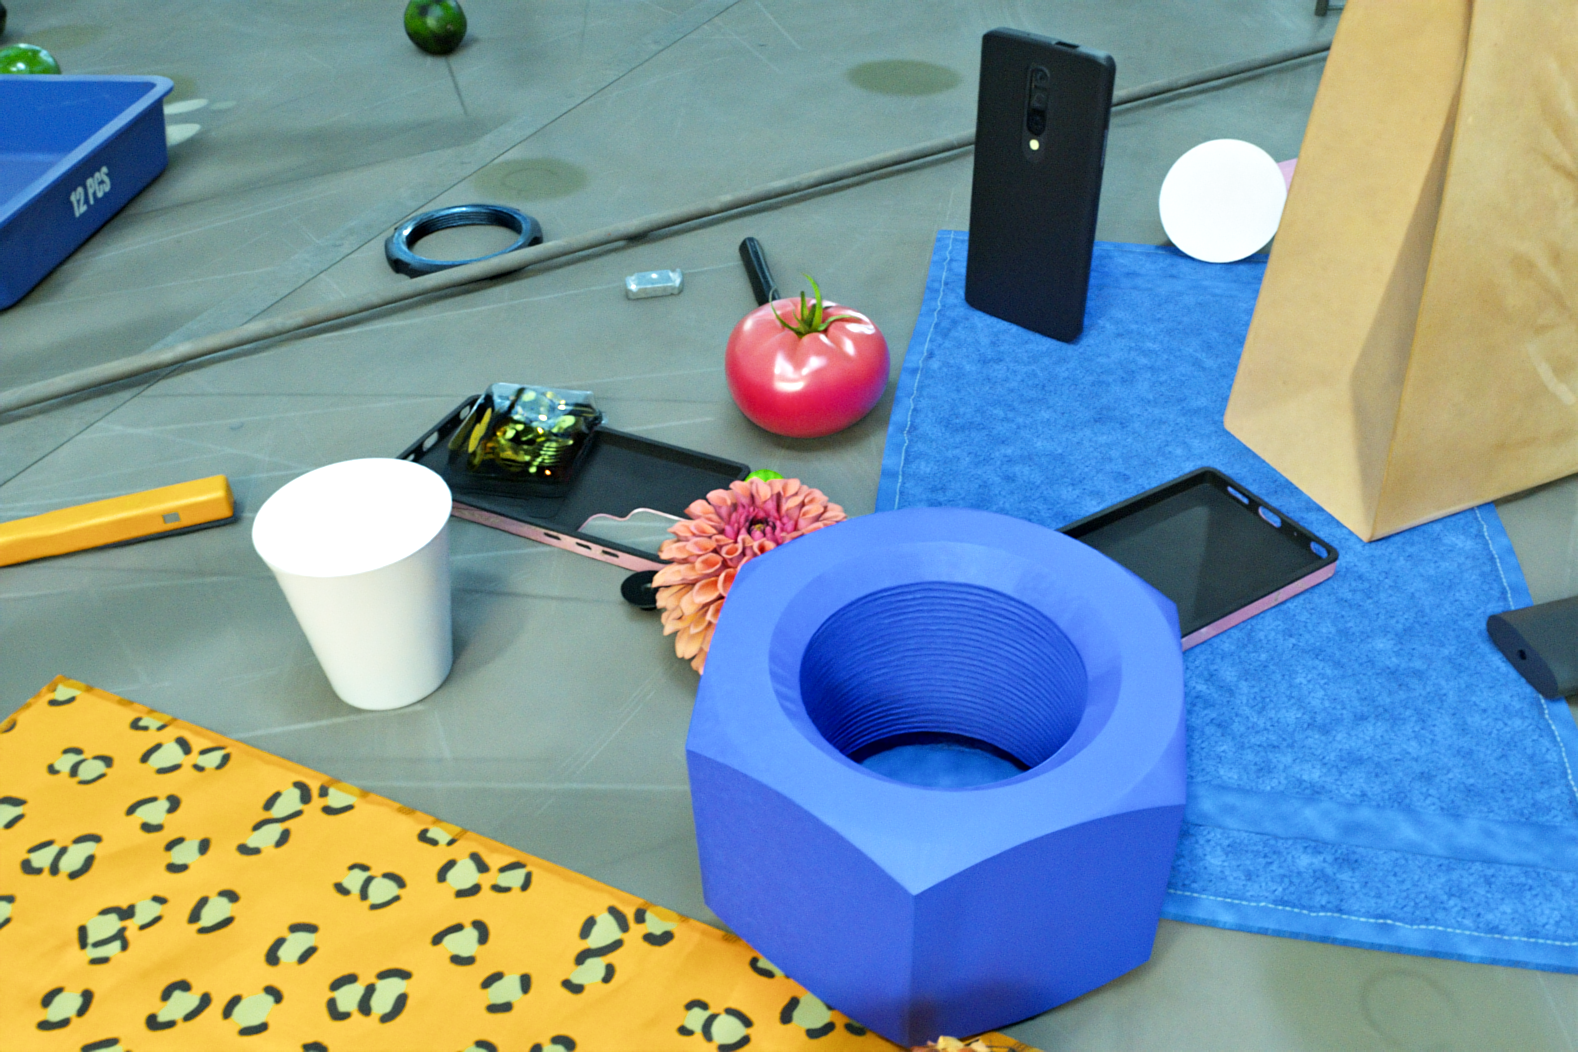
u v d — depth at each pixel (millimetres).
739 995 451
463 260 855
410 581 522
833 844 392
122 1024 446
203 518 652
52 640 598
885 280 854
